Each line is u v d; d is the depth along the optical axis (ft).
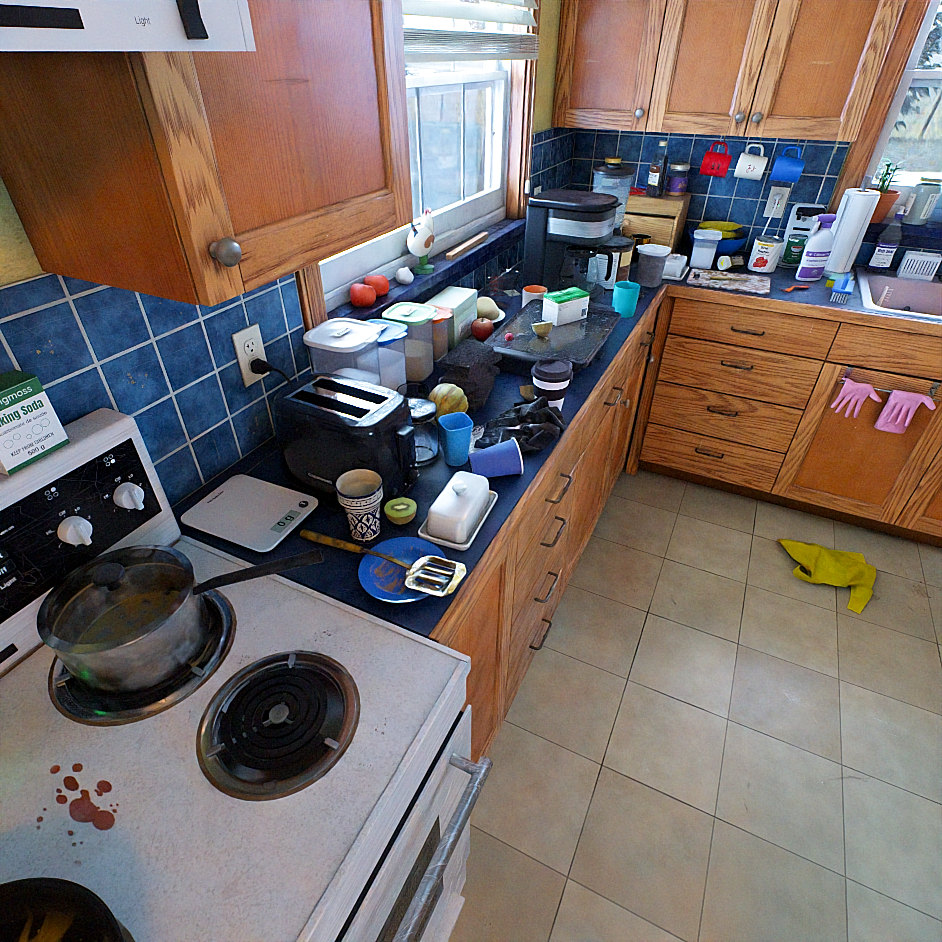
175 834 2.086
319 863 2.011
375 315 4.792
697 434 7.933
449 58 4.719
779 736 5.480
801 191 7.497
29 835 2.083
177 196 1.980
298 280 4.028
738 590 6.964
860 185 7.215
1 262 2.436
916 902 4.410
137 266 2.270
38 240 2.472
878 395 6.681
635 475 8.839
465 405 4.264
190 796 2.192
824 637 6.405
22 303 2.526
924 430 6.661
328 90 2.494
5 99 2.096
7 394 2.368
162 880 1.970
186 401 3.454
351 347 3.773
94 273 2.420
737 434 7.673
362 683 2.584
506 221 7.227
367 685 2.576
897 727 5.552
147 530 3.124
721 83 6.498
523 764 5.265
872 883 4.511
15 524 2.489
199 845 2.057
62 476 2.619
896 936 4.241
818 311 6.422
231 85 2.068
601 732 5.512
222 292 2.240
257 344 3.824
